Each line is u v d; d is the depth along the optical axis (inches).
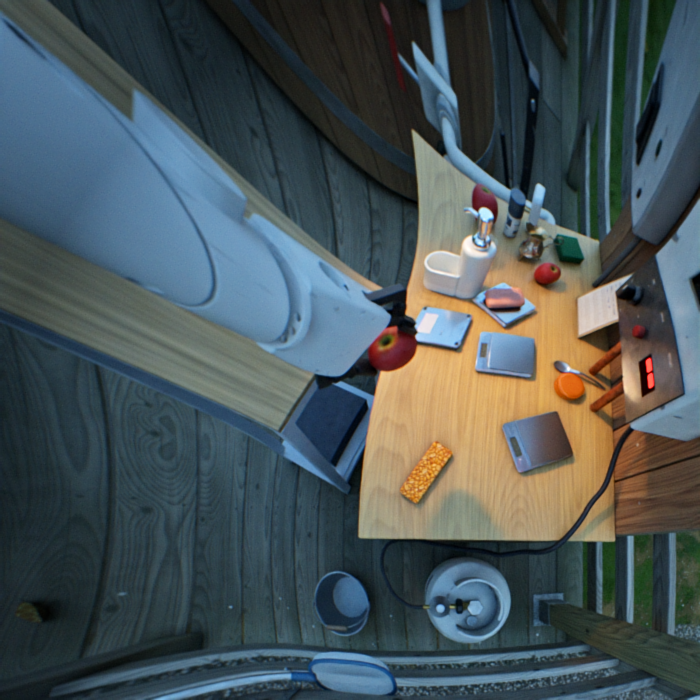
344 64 41.84
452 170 24.48
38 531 34.65
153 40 41.91
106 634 35.64
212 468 38.92
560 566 65.06
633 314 18.47
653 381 17.26
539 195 24.30
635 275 17.69
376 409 22.45
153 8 42.35
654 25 83.01
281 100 45.91
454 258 22.11
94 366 36.49
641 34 43.68
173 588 37.16
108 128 5.57
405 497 23.55
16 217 5.50
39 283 15.50
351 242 47.62
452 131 36.73
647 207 18.84
